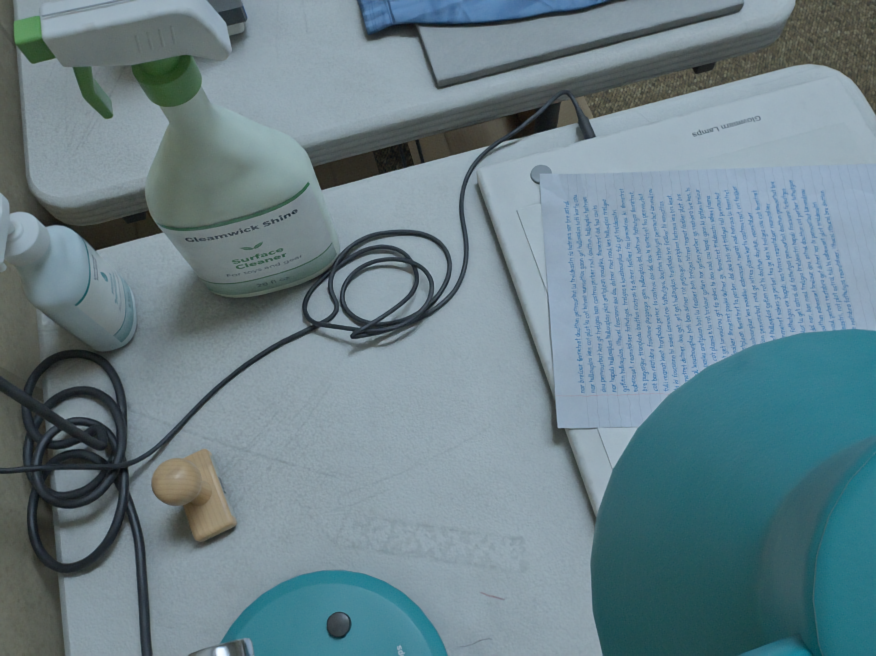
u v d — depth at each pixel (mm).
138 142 675
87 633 522
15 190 694
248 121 473
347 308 597
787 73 669
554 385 552
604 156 622
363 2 701
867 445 95
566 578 520
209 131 444
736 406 176
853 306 561
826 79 640
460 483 548
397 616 495
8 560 526
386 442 562
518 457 553
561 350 558
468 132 1543
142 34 369
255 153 471
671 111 659
